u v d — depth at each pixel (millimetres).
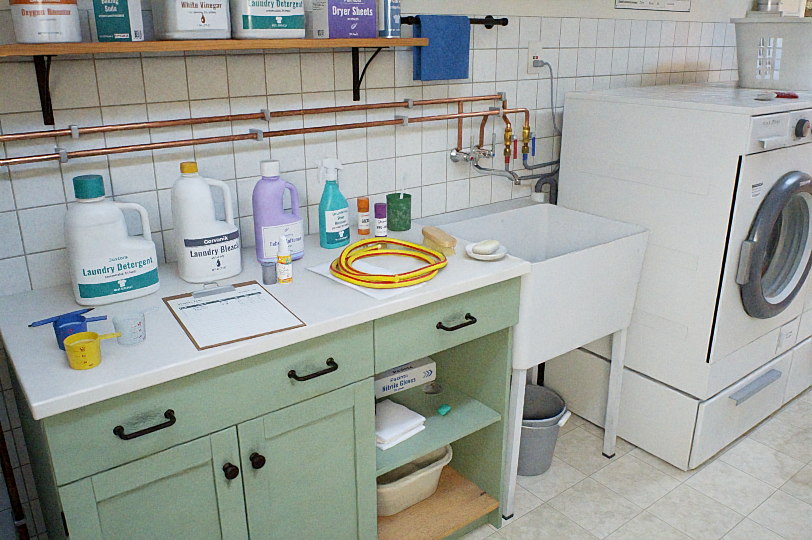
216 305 1492
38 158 1492
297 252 1794
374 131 2093
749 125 1925
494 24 2180
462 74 2129
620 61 2741
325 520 1613
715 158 2025
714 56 3166
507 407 1955
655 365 2355
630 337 2418
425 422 1926
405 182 2099
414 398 2054
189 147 1751
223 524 1421
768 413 2629
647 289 2319
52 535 1598
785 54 2514
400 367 2110
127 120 1638
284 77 1862
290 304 1508
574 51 2556
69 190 1599
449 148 2300
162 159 1716
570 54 2546
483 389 2009
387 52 2045
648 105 2172
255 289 1586
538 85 2484
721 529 2078
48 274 1619
